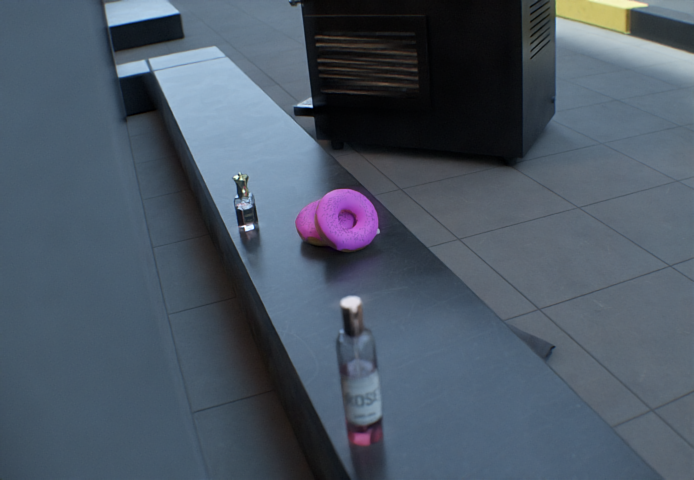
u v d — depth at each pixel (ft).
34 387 0.759
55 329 0.742
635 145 6.046
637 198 5.092
